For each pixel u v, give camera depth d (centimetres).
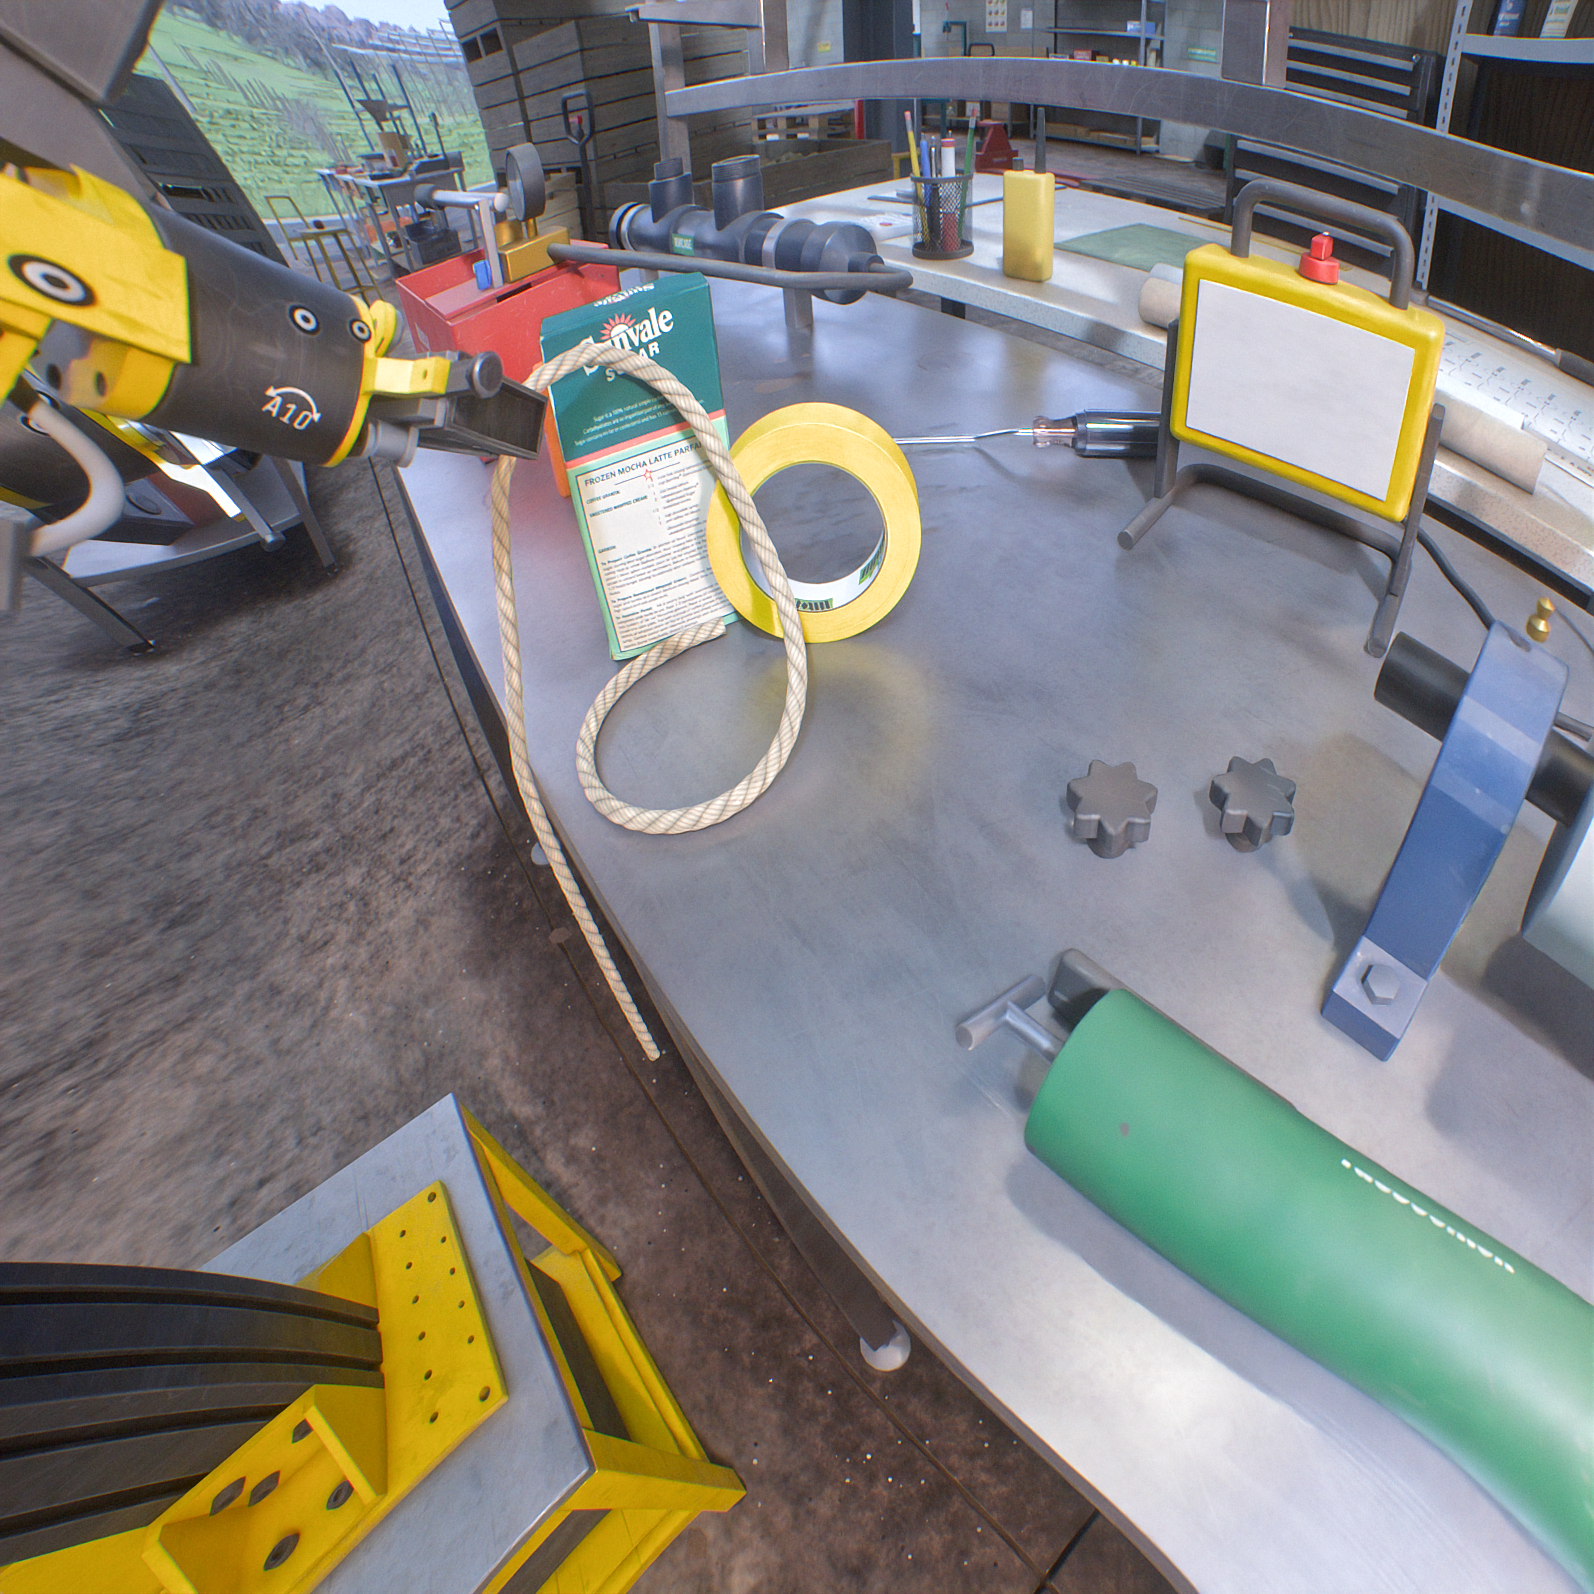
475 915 134.2
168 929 125.1
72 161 15.7
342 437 20.7
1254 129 49.8
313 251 904.6
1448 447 61.0
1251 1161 20.2
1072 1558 71.9
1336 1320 17.7
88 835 142.0
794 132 595.8
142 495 37.9
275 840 142.1
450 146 2534.5
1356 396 41.1
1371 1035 27.7
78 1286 34.1
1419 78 183.9
